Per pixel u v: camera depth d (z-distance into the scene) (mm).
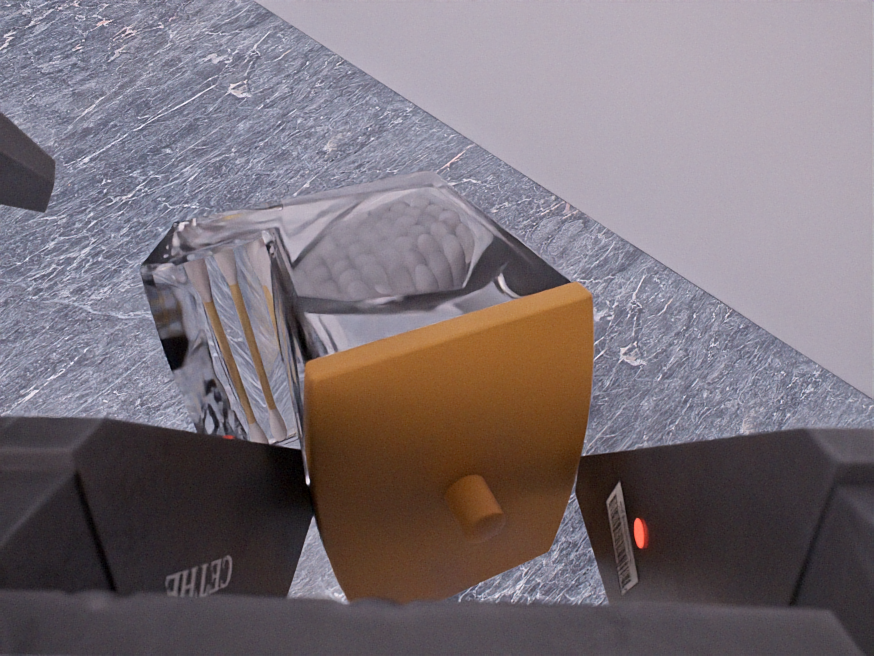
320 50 500
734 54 291
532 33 357
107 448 52
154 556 61
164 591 63
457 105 454
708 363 426
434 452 111
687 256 428
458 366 100
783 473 53
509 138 447
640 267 450
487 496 117
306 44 501
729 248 396
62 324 398
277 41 500
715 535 66
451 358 98
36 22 486
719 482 66
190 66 483
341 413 95
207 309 145
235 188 446
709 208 379
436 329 97
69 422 51
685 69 313
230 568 81
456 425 109
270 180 451
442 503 122
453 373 100
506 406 112
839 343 402
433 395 101
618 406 409
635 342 427
